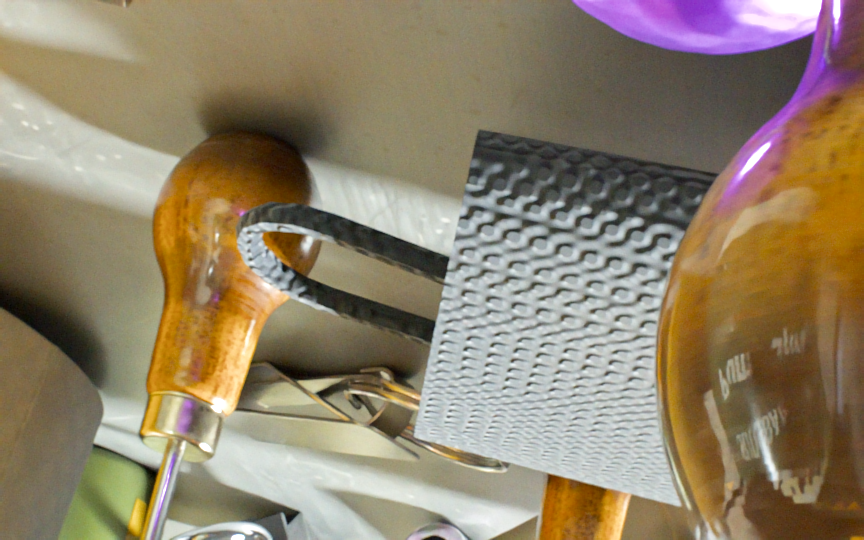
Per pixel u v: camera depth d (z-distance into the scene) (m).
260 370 0.387
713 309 0.078
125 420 0.455
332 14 0.241
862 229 0.073
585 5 0.154
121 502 0.483
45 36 0.265
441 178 0.281
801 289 0.074
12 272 0.369
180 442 0.261
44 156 0.308
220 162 0.271
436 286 0.323
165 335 0.267
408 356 0.361
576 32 0.231
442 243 0.304
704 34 0.148
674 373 0.081
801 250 0.075
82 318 0.386
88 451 0.417
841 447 0.072
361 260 0.319
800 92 0.087
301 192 0.274
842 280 0.073
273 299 0.274
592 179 0.194
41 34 0.265
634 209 0.194
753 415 0.075
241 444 0.450
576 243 0.198
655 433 0.233
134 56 0.265
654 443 0.237
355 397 0.361
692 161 0.256
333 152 0.281
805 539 0.074
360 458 0.437
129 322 0.381
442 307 0.215
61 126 0.295
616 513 0.308
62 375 0.390
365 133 0.272
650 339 0.209
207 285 0.268
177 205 0.270
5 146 0.308
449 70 0.248
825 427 0.072
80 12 0.256
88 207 0.325
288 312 0.353
